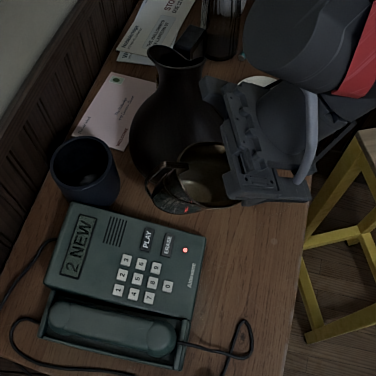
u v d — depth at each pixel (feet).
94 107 2.270
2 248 1.840
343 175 2.516
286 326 1.661
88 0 2.063
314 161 0.996
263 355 1.604
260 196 0.977
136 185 2.021
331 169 4.715
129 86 2.345
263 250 1.837
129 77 2.382
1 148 1.625
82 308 1.524
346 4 0.586
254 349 1.618
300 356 3.835
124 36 2.559
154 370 1.584
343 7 0.590
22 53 1.694
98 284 1.594
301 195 1.094
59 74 2.011
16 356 1.610
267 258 1.817
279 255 1.823
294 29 0.631
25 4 1.613
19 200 1.909
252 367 1.581
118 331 1.475
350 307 4.063
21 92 1.708
